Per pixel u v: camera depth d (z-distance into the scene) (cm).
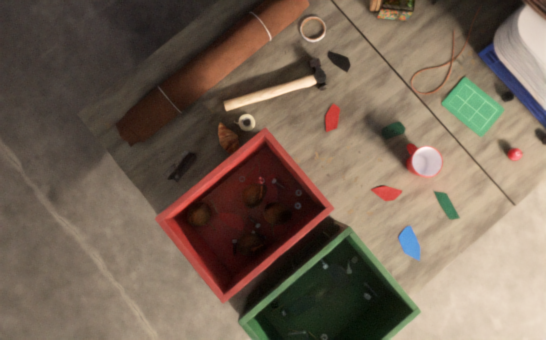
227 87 118.6
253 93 115.8
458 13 120.5
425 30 120.0
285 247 92.5
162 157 116.7
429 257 113.7
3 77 197.3
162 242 189.4
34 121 195.2
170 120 114.1
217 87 118.6
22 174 192.7
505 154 116.4
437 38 119.8
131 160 116.7
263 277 113.4
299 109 117.9
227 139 112.9
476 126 117.0
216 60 110.5
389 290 110.7
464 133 117.0
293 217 113.4
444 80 118.6
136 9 200.3
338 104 118.0
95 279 187.9
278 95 118.3
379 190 115.4
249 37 111.4
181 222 105.6
